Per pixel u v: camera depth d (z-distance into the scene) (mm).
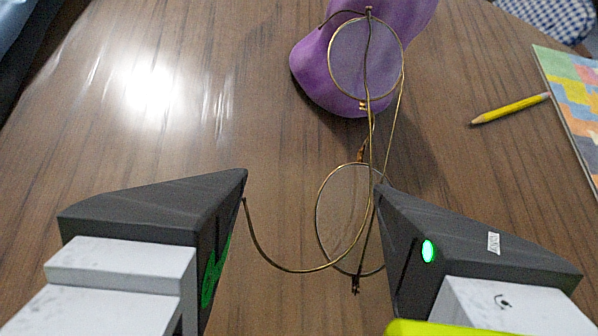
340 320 185
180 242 60
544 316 55
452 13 375
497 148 287
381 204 110
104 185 187
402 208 89
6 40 190
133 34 243
